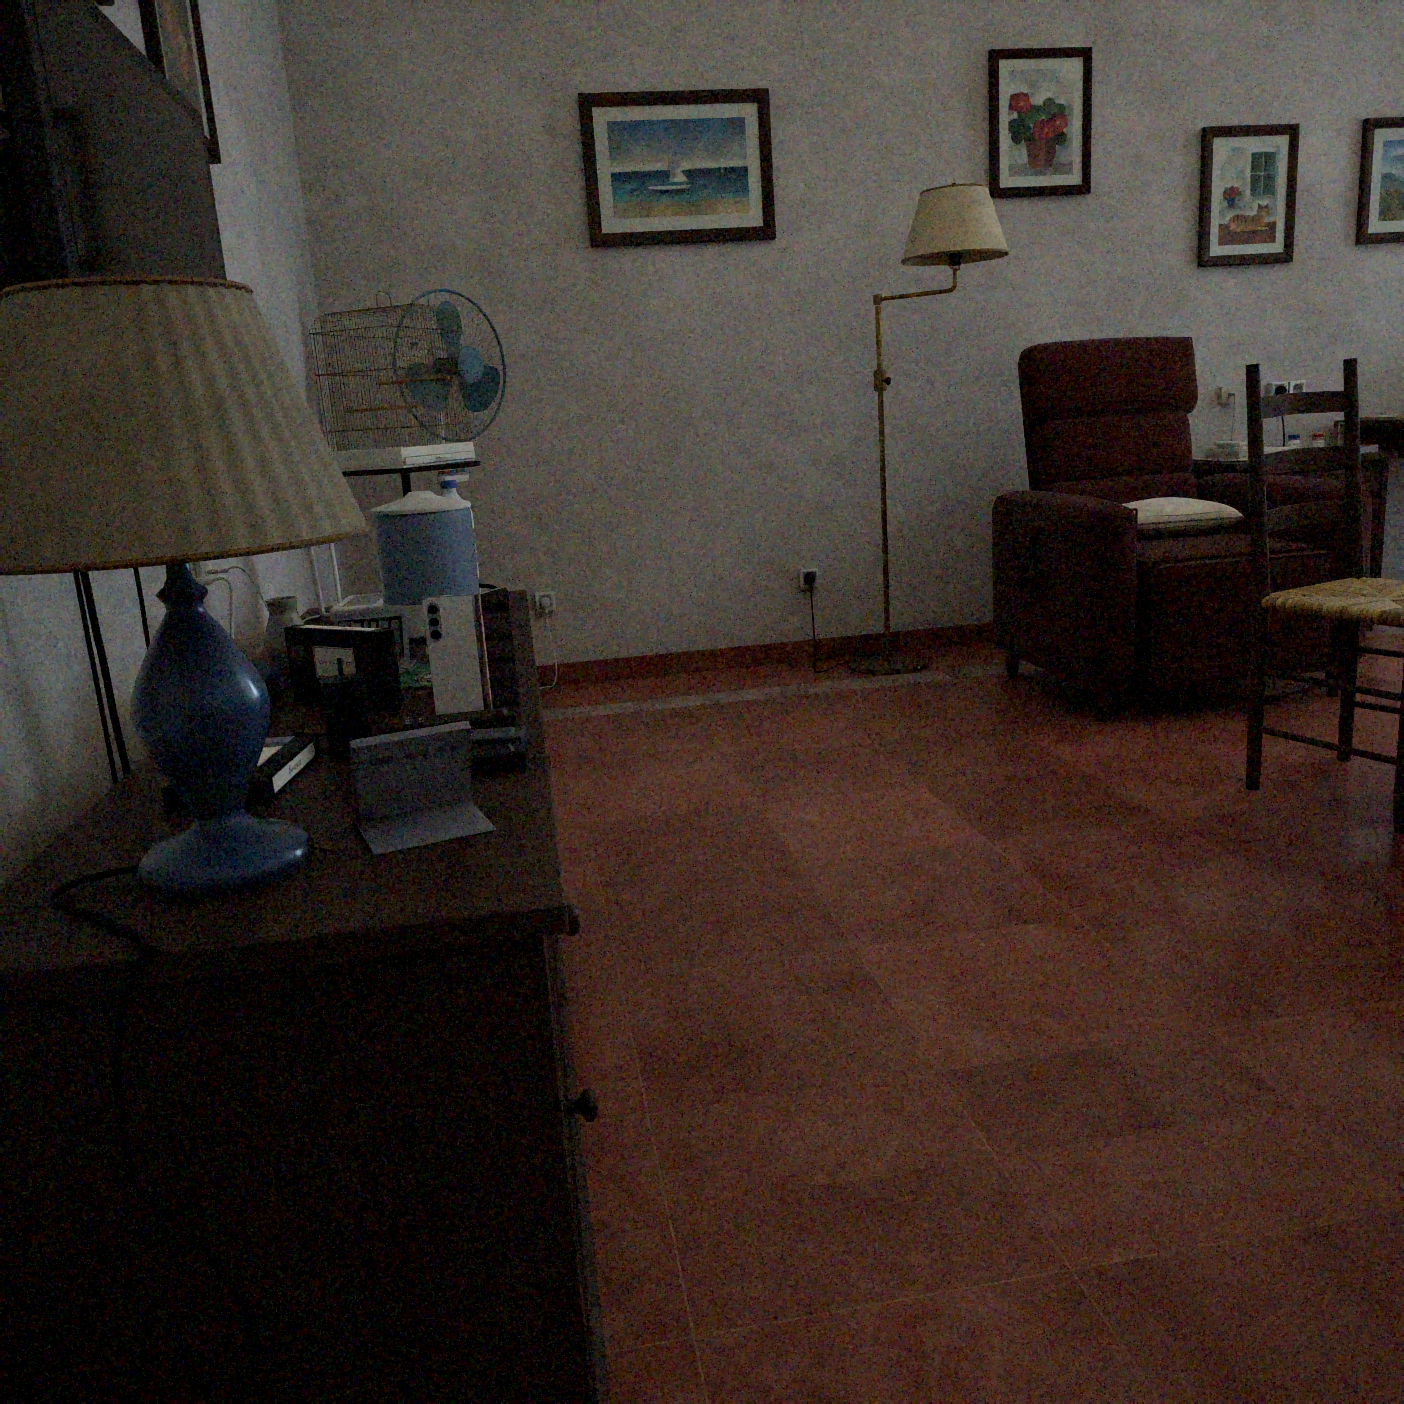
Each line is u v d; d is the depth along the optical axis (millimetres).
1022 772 2887
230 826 989
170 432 826
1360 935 1937
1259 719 2614
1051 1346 1145
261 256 2958
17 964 851
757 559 4231
